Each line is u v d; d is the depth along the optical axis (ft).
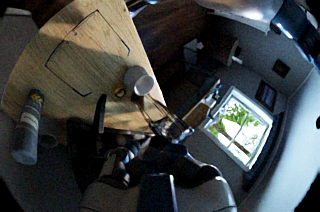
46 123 0.460
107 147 0.618
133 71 0.791
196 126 4.045
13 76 0.179
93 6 0.375
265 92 3.966
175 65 4.697
